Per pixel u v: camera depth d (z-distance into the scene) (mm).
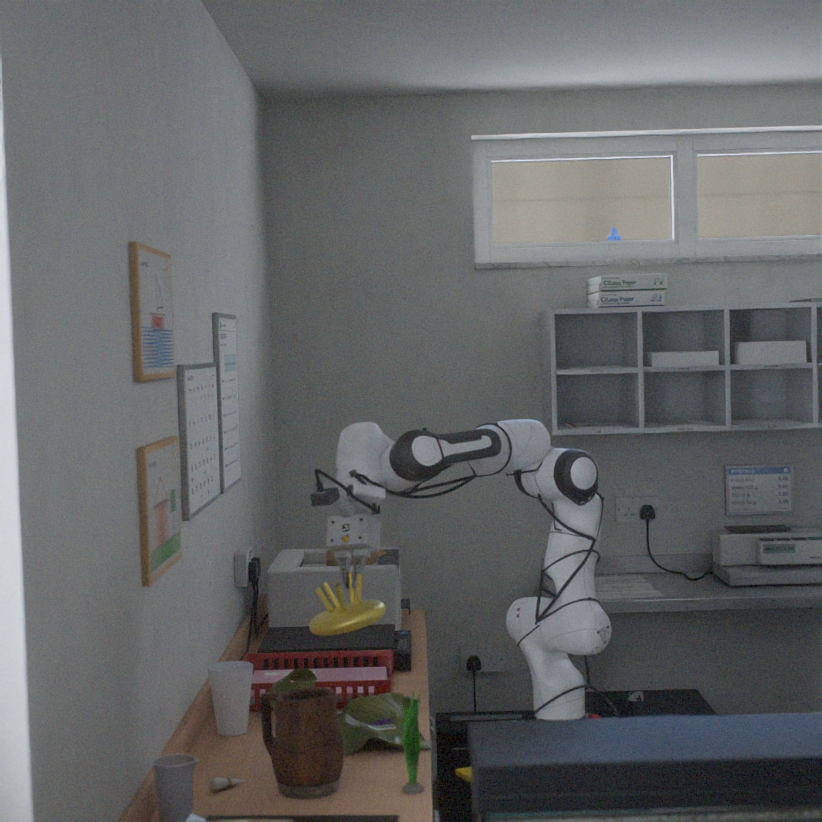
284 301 4511
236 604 3511
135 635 2272
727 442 4530
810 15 3514
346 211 4496
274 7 3276
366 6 3291
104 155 2142
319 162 4488
